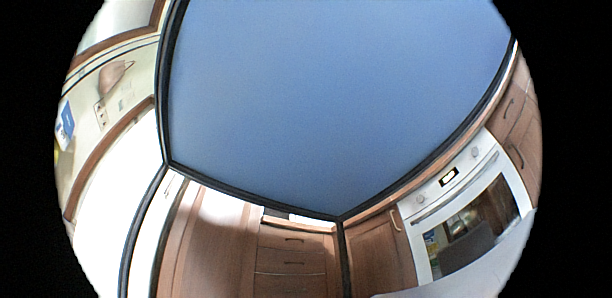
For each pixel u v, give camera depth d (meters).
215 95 0.268
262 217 0.738
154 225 0.380
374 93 0.269
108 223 0.191
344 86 0.263
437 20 0.120
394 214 0.596
